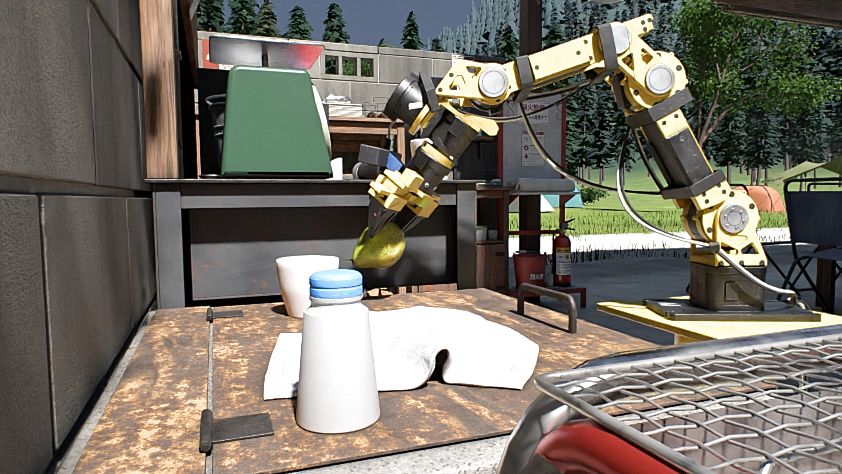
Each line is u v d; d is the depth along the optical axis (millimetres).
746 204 817
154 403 451
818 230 3168
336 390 386
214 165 1610
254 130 933
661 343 2923
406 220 897
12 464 312
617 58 793
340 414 386
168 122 876
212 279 947
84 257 501
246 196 918
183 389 484
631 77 797
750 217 818
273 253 979
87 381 495
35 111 375
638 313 859
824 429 262
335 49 3710
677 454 149
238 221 956
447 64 3988
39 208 385
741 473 245
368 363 401
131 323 761
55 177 419
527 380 496
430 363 473
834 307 3809
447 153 818
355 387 390
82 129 511
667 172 859
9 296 316
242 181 900
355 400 390
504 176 3904
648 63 794
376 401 408
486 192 3708
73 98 481
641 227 13813
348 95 3760
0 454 295
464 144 822
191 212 929
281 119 947
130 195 830
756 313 804
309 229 998
